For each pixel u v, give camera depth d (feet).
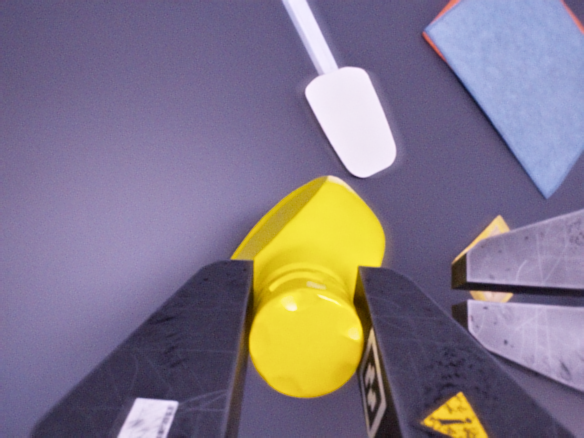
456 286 0.487
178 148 1.002
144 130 0.979
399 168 1.242
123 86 0.977
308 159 1.131
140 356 0.278
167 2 1.054
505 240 0.446
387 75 1.285
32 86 0.903
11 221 0.846
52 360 0.833
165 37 1.036
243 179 1.051
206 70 1.063
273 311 0.325
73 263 0.876
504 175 1.405
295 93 1.150
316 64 1.177
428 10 1.401
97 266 0.893
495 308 0.426
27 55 0.910
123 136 0.958
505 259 0.439
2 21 0.902
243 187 1.047
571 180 1.535
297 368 0.332
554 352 0.405
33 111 0.896
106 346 0.873
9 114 0.877
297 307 0.326
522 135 1.441
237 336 0.300
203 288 0.353
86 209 0.903
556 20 1.635
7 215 0.845
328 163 1.152
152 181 0.966
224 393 0.253
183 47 1.050
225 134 1.053
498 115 1.413
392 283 0.376
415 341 0.306
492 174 1.384
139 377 0.262
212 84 1.063
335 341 0.329
